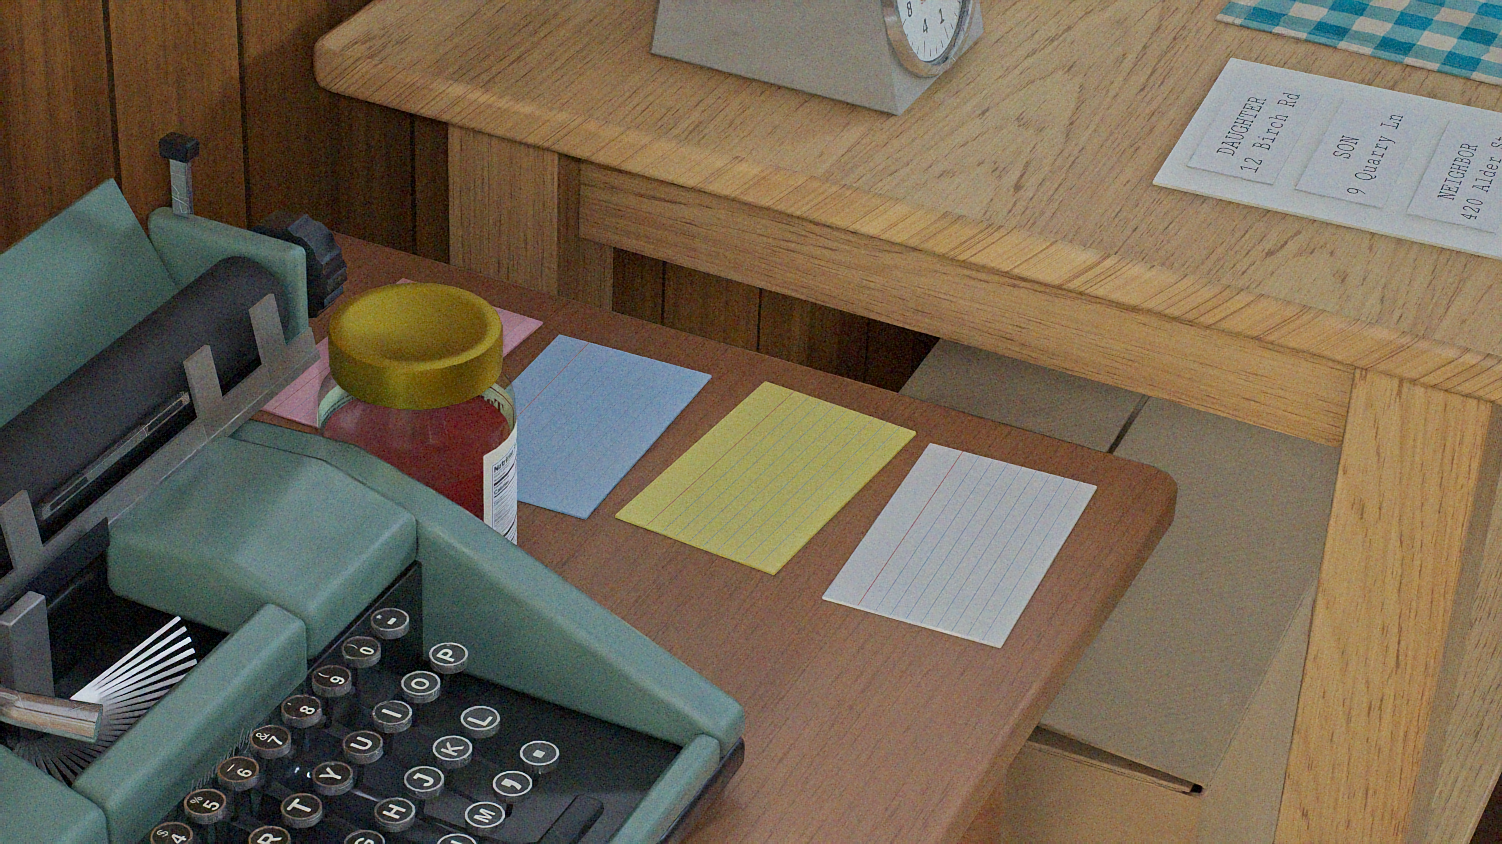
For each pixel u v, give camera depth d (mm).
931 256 1478
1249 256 1358
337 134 1583
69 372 1182
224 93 1475
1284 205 1395
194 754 1039
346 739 1064
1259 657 1705
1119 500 1338
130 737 1024
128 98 1403
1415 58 1528
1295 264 1354
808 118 1450
